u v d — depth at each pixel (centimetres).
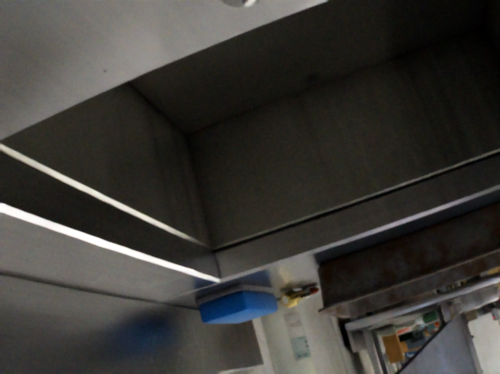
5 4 15.6
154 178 55.1
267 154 67.4
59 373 42.6
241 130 69.3
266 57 59.0
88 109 45.3
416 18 58.4
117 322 55.3
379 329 310.4
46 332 43.1
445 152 60.8
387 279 65.7
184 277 57.2
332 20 55.3
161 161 58.9
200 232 63.4
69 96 21.3
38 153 35.3
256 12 19.5
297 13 52.8
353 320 244.0
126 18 18.0
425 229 66.5
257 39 55.4
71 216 36.9
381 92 65.2
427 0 55.5
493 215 63.9
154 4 17.7
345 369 219.3
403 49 64.3
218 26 19.8
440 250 64.7
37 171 34.5
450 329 236.0
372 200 62.0
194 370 69.6
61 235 36.0
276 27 54.2
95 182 42.2
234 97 65.4
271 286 76.7
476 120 60.7
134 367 55.1
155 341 62.1
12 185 31.2
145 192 51.5
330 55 61.8
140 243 46.5
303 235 63.2
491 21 59.3
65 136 39.8
